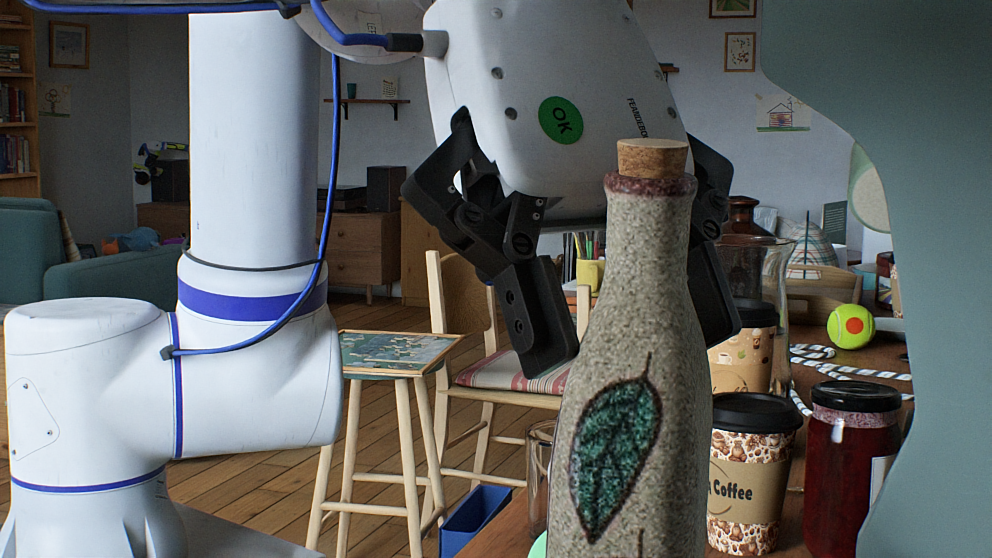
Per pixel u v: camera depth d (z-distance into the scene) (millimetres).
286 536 3449
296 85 1198
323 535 3461
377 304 7372
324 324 1313
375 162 7615
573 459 437
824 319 1937
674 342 440
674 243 450
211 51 1174
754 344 1123
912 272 805
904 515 827
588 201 503
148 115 8108
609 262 459
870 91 799
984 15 770
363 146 7628
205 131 1205
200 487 3874
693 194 450
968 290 795
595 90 493
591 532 438
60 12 621
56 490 1228
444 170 463
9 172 6694
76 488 1229
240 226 1223
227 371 1261
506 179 464
